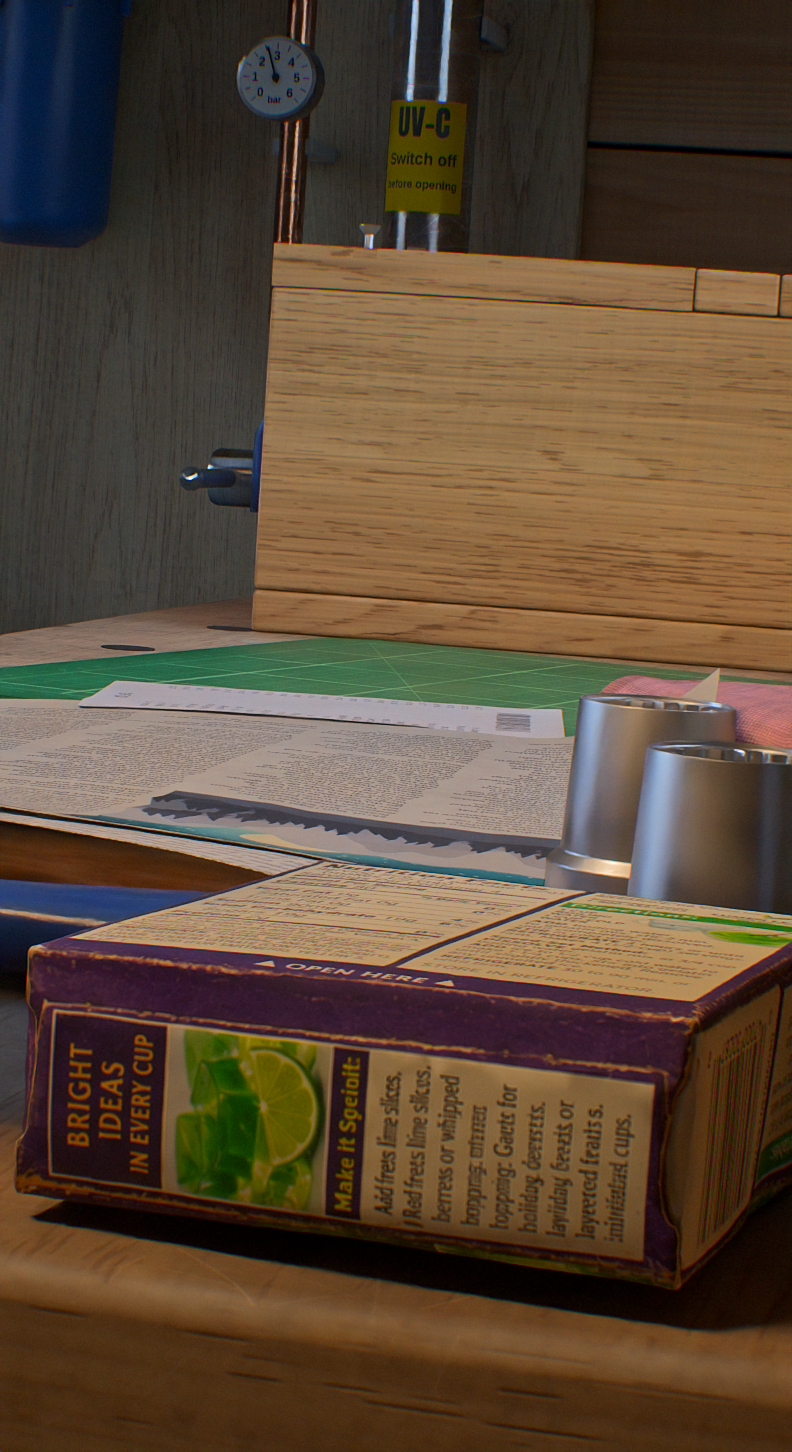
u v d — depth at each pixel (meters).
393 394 1.106
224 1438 0.287
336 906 0.340
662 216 2.186
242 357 2.258
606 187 2.195
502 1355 0.279
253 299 2.252
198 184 2.255
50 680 0.849
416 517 1.109
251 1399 0.286
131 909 0.419
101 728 0.728
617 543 1.098
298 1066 0.293
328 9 2.216
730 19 2.159
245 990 0.296
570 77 2.173
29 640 1.019
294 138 2.153
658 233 2.188
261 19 2.231
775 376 1.083
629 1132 0.281
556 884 0.442
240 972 0.297
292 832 0.581
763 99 2.159
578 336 1.093
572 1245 0.285
